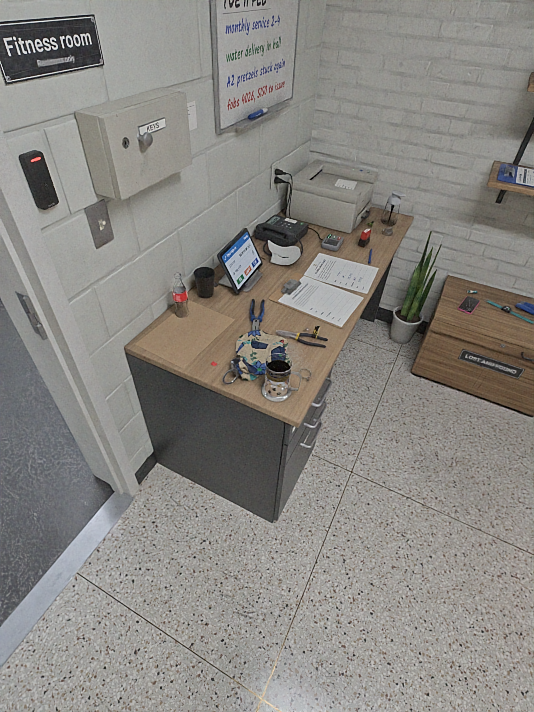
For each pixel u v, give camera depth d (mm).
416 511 1747
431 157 1968
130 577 1516
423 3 1642
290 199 1948
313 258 1794
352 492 1798
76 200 981
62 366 1176
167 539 1621
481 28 1606
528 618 1471
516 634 1434
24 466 1825
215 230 1614
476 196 1983
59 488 1757
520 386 2044
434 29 1675
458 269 2243
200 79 1234
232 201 1654
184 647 1368
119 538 1616
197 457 1616
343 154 2146
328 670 1339
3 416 2017
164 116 1025
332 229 2002
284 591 1503
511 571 1585
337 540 1645
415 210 2154
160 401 1460
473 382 2160
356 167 2158
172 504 1726
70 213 983
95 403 1296
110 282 1184
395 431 2047
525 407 2107
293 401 1199
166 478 1811
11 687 1276
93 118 878
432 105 1836
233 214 1699
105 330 1243
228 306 1519
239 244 1578
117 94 981
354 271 1730
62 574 1510
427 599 1503
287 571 1553
